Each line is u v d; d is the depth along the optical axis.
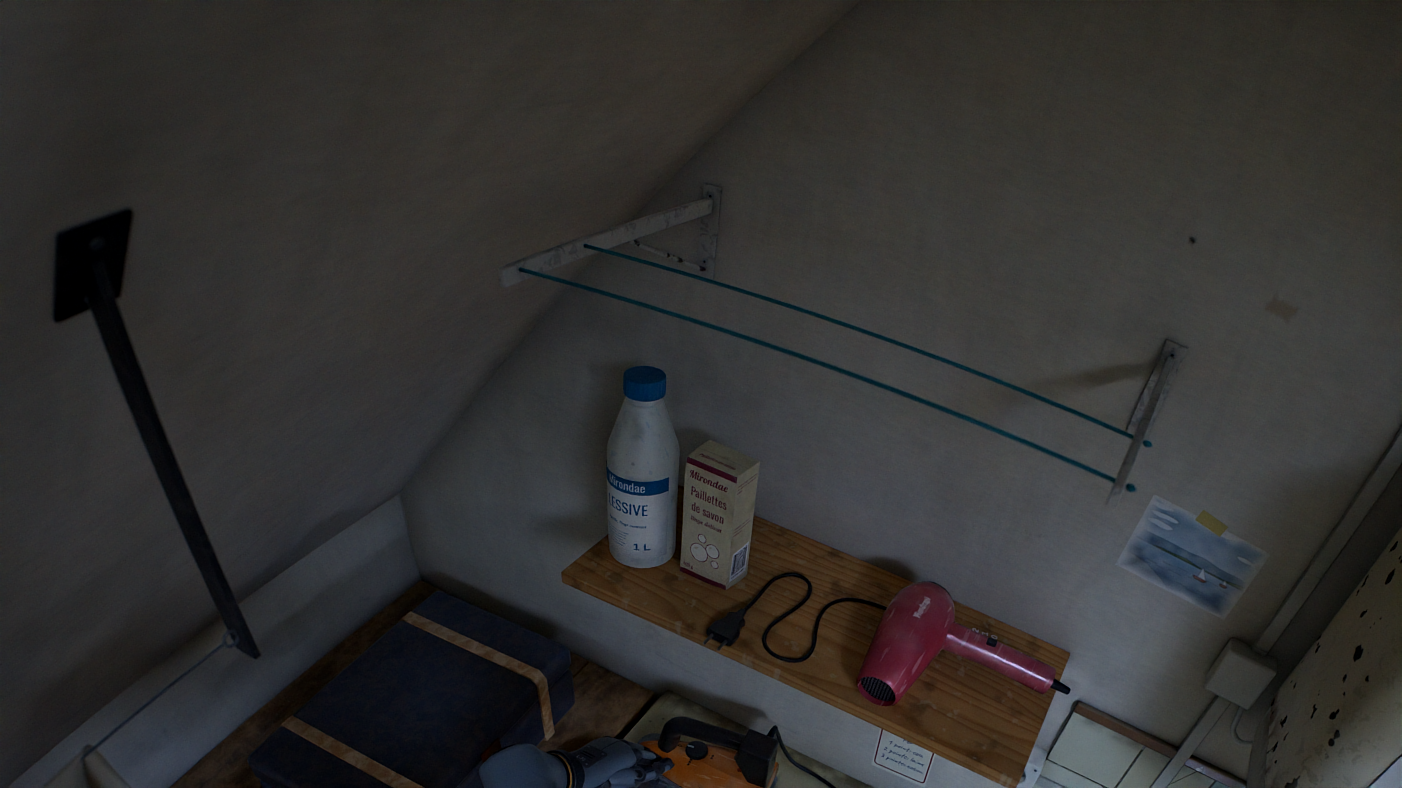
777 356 0.929
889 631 0.913
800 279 0.848
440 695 1.203
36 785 0.925
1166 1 0.532
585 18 0.405
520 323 0.967
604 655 1.484
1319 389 0.709
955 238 0.753
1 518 0.410
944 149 0.693
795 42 0.635
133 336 0.376
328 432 0.805
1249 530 0.842
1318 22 0.497
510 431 1.184
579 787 0.936
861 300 0.840
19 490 0.404
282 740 1.094
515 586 1.451
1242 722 1.019
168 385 0.455
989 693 0.980
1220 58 0.548
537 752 0.879
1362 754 0.686
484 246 0.653
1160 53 0.563
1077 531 0.936
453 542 1.436
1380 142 0.540
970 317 0.808
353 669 1.200
